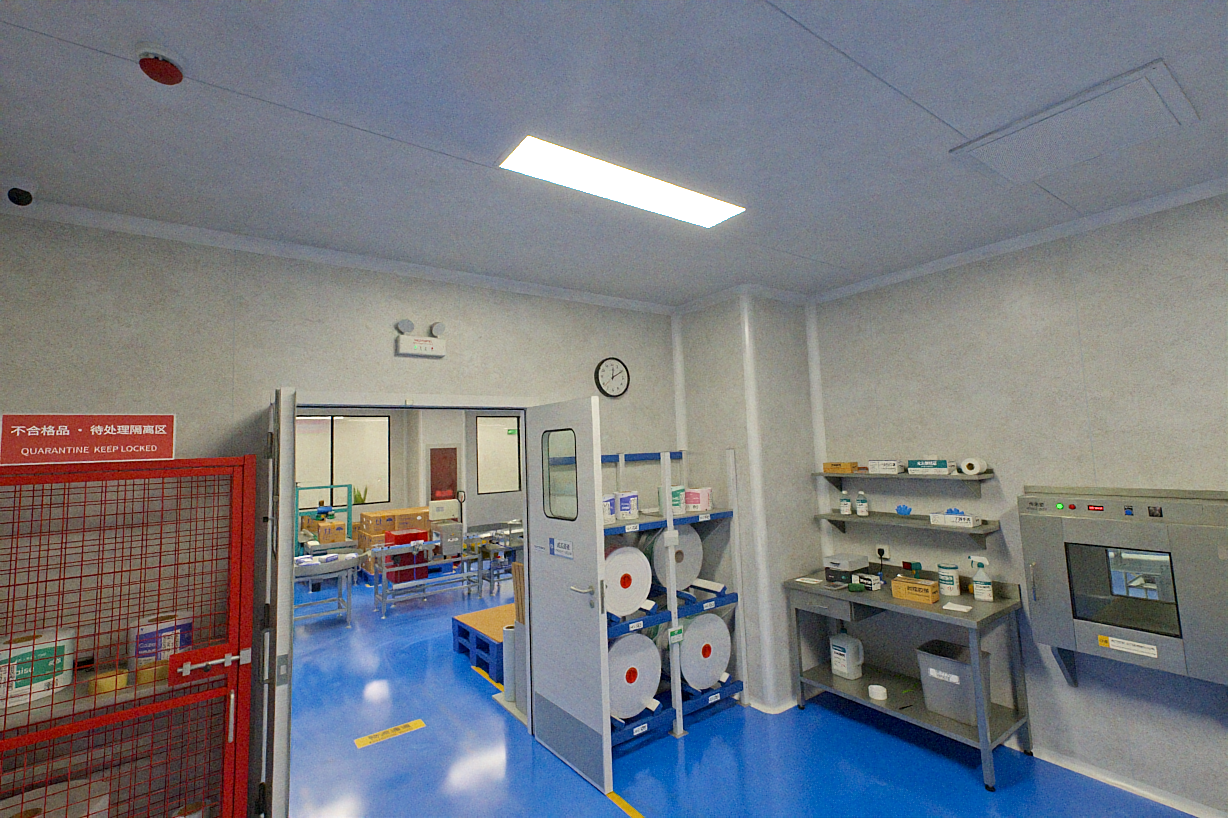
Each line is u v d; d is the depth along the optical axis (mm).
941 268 3600
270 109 1802
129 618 2451
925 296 3678
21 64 1585
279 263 2905
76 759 2325
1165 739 2750
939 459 3499
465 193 2412
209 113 1815
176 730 2510
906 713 3211
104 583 2415
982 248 3384
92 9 1403
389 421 10844
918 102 1897
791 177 2384
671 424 4421
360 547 8549
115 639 2420
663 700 3951
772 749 3278
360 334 3105
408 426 10922
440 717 3838
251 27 1467
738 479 3988
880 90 1822
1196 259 2685
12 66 1593
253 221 2623
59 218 2437
